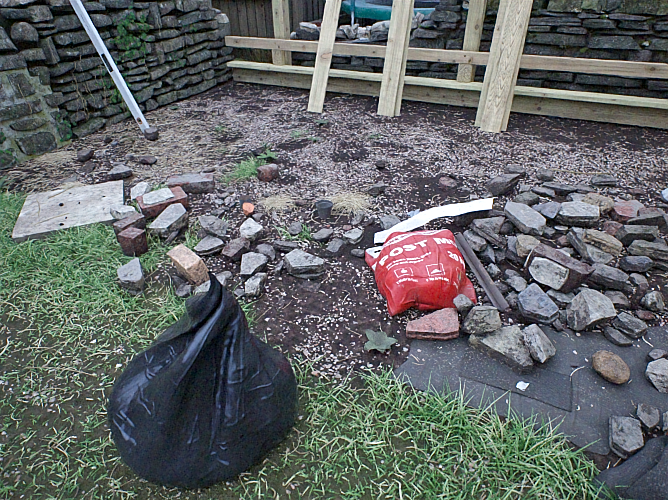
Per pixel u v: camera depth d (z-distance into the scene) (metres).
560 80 3.132
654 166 2.329
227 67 4.131
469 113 3.181
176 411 0.841
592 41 2.935
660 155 2.462
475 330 1.215
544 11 2.982
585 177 2.220
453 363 1.189
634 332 1.248
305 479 0.929
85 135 2.837
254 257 1.521
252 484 0.921
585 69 2.819
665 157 2.434
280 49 3.729
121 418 0.905
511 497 0.875
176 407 0.836
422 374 1.157
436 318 1.268
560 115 3.018
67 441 1.011
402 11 2.881
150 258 1.634
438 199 2.031
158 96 3.408
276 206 1.938
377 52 3.369
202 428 0.874
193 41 3.643
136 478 0.934
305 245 1.706
